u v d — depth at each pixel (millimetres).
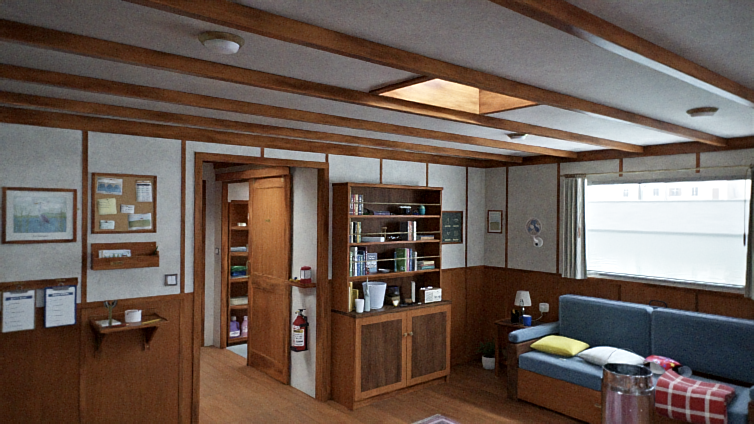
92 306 3374
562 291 5161
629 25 1650
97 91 2380
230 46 1777
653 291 4502
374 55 1816
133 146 3533
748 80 2326
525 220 5496
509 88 2311
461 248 5672
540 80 2332
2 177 3083
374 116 3243
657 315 4260
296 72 2231
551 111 3041
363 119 3352
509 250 5650
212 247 6370
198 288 3809
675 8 1515
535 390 4416
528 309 5462
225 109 2765
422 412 4296
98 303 3396
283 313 4968
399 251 4928
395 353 4577
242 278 6392
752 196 3920
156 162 3628
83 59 2084
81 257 3342
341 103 2861
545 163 5293
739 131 3747
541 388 4372
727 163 4087
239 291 6580
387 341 4517
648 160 4539
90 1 1503
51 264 3240
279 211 5056
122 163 3490
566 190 5012
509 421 4136
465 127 3634
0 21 1650
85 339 3357
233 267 6356
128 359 3525
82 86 2339
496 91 2291
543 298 5325
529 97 2412
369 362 4390
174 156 3705
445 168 5500
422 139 4254
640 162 4591
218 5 1456
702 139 3756
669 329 4179
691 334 4061
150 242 3594
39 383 3208
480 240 5877
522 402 4550
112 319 3413
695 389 3483
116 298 3473
